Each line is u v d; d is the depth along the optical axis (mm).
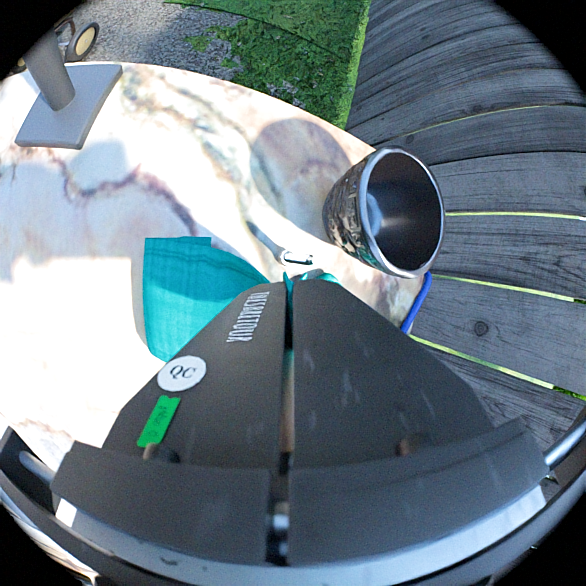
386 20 733
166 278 116
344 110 970
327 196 163
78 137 91
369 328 63
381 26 771
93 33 370
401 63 651
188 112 125
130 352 134
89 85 83
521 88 262
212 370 55
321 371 52
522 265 328
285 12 756
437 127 525
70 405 117
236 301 84
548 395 234
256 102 141
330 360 54
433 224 151
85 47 403
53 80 51
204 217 142
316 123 161
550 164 254
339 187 140
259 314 75
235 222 150
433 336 483
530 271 311
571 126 172
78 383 119
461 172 463
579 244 215
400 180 154
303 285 89
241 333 67
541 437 216
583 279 207
